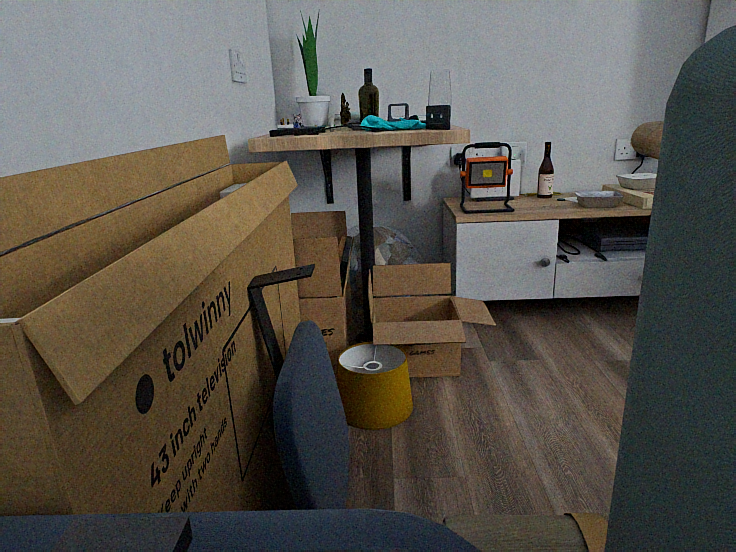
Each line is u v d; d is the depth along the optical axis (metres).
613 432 1.284
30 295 0.559
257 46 1.797
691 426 0.280
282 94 2.067
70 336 0.378
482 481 1.139
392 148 2.128
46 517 0.365
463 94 2.053
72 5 0.706
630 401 0.354
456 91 2.050
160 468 0.546
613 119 2.073
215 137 1.230
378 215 2.222
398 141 1.344
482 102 2.062
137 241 0.806
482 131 2.098
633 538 0.352
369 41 1.996
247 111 1.629
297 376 0.902
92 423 0.424
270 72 2.001
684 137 0.277
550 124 2.084
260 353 0.994
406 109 1.690
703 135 0.260
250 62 1.690
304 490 0.837
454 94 2.054
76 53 0.712
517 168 2.010
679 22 1.953
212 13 1.313
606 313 1.983
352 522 0.344
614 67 2.009
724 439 0.252
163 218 0.905
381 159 2.143
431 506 1.075
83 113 0.724
